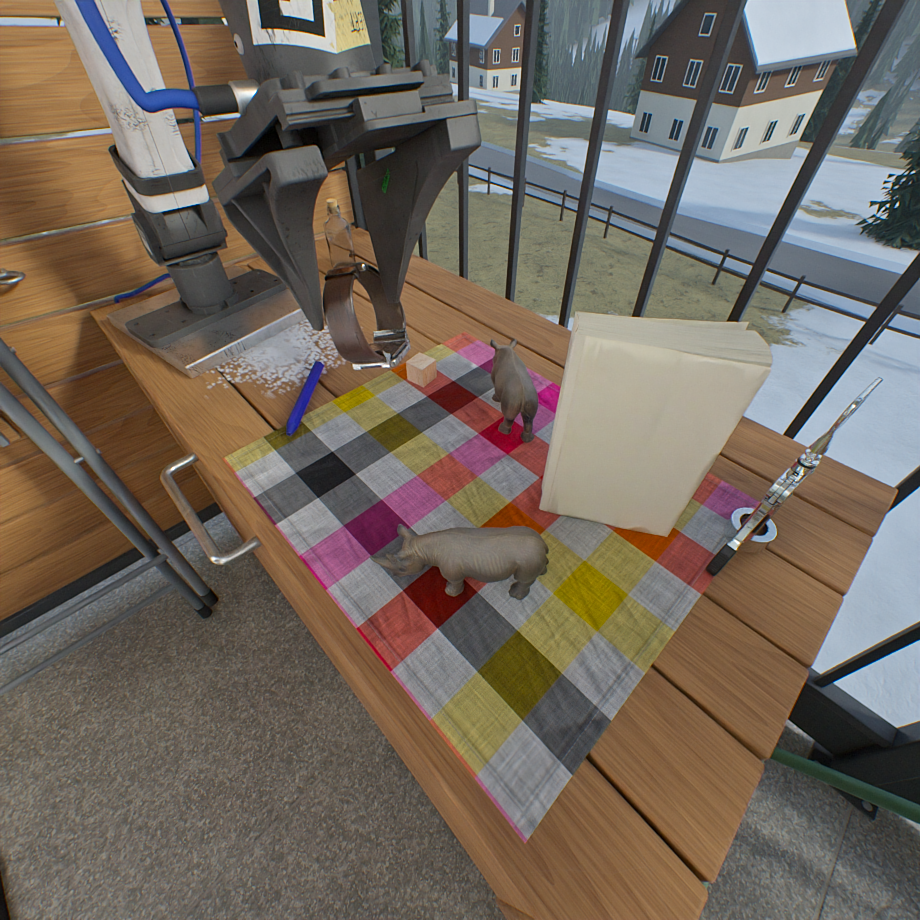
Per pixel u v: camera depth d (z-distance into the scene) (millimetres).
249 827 684
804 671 310
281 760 741
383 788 715
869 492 418
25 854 671
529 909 233
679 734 283
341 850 666
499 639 323
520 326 615
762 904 634
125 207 632
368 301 669
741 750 278
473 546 314
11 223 570
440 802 469
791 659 315
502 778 267
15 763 744
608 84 485
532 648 319
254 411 494
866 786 568
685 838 250
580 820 254
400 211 252
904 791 677
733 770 271
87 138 576
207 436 466
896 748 628
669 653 317
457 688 301
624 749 278
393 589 350
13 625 832
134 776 728
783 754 645
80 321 664
